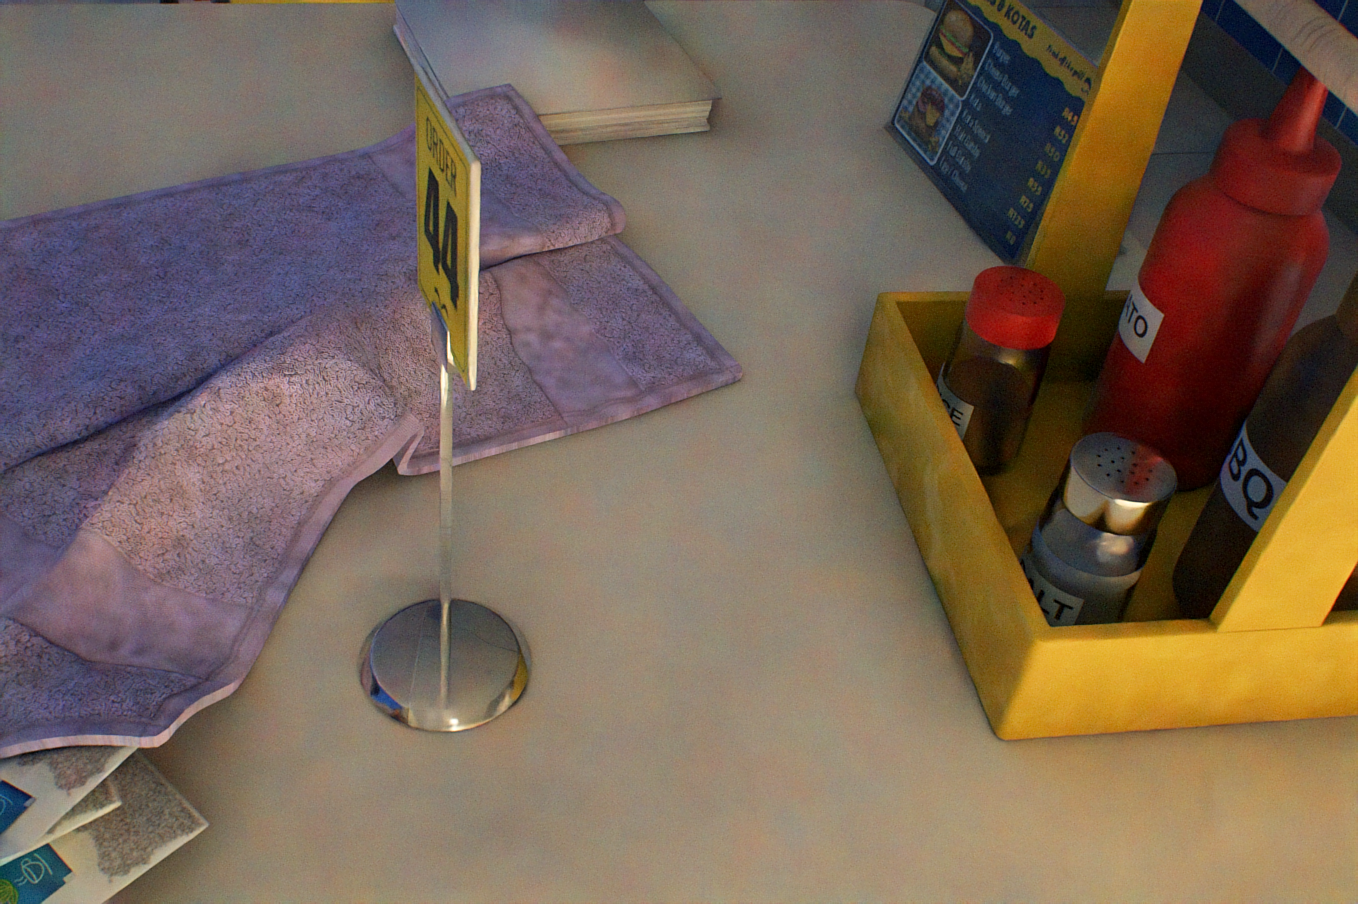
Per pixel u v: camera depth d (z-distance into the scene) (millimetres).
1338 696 511
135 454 511
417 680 481
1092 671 476
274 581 512
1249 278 527
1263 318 539
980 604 506
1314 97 505
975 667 511
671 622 522
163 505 510
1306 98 506
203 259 658
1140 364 573
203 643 487
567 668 501
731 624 525
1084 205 585
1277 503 441
